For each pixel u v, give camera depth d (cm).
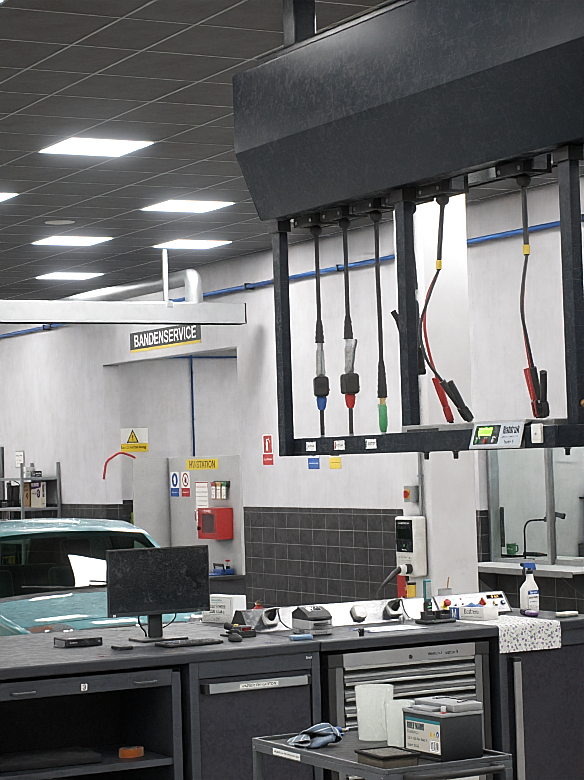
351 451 716.0
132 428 2443.2
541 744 961.3
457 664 940.2
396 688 922.0
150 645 906.0
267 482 1869.4
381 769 617.8
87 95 1049.7
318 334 745.7
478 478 1551.5
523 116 595.3
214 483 1630.9
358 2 853.9
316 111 695.1
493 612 984.2
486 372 1540.2
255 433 1890.5
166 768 871.5
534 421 595.8
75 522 1417.5
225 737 877.0
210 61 970.4
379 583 1686.1
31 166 1292.2
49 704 897.2
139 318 1788.3
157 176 1356.2
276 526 1852.4
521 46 584.1
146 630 987.3
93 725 907.4
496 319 1527.3
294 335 1819.0
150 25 886.0
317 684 900.0
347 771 636.6
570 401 591.4
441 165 641.8
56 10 851.0
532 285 1484.4
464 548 1360.8
